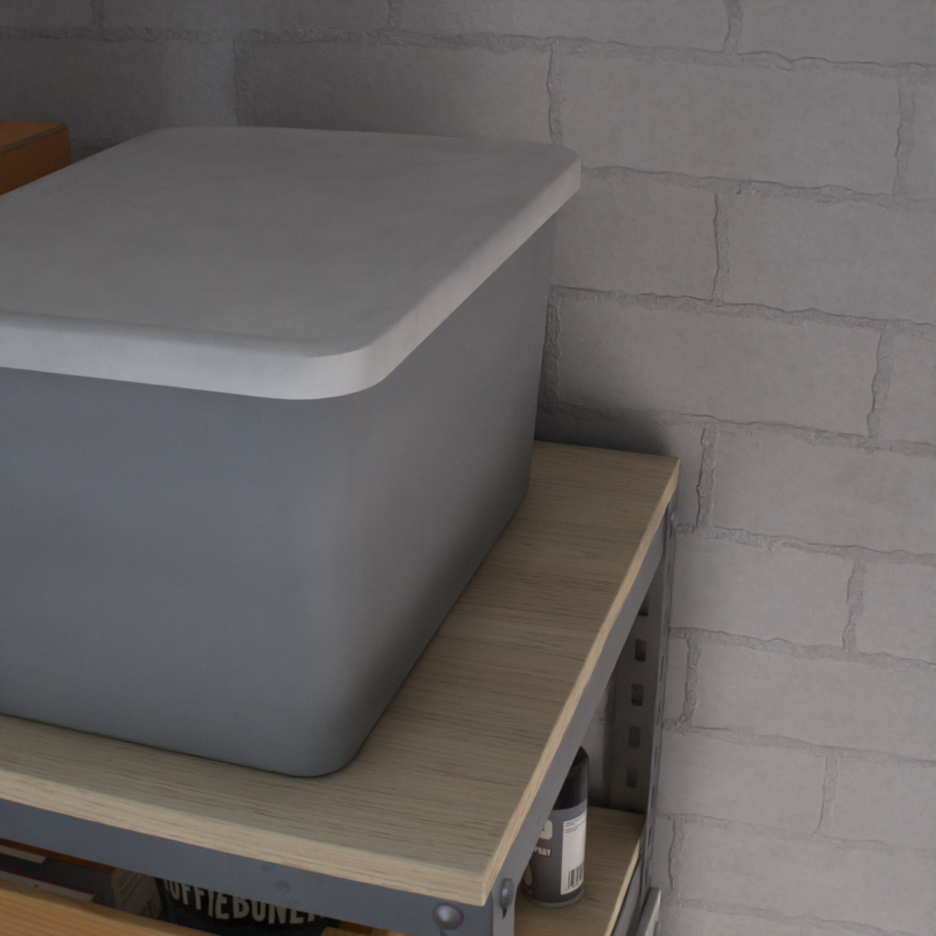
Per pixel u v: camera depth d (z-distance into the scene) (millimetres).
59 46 1068
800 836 1146
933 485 1006
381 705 739
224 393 612
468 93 995
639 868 1133
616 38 953
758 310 996
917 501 1014
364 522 661
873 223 950
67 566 681
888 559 1037
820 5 907
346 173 871
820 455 1022
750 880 1176
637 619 1099
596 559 905
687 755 1147
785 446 1027
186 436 628
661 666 1091
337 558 646
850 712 1092
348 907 688
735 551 1069
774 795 1138
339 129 1032
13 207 804
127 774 702
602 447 1068
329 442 617
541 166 871
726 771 1142
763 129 948
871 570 1044
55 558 681
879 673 1073
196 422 623
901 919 1150
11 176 926
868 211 948
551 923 1045
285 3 1007
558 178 851
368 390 634
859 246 959
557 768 772
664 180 980
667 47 945
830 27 910
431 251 724
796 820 1142
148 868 717
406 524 724
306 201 812
